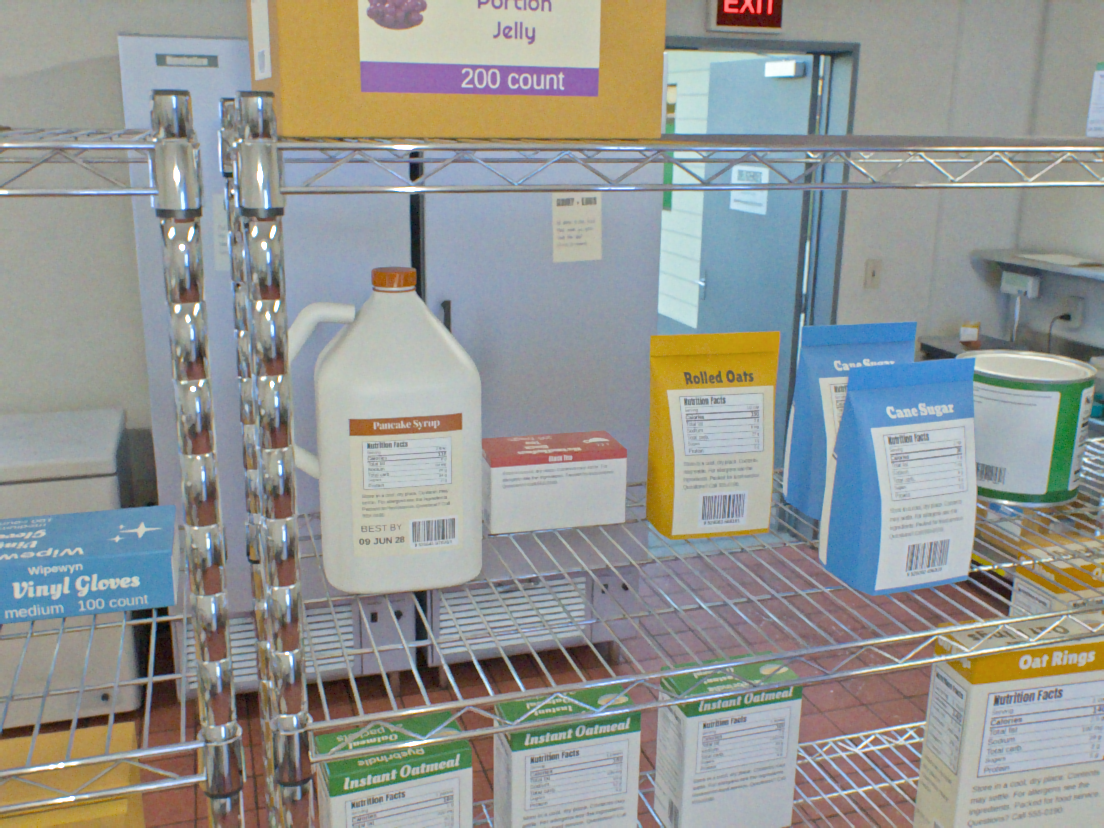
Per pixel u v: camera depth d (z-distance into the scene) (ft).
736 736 4.146
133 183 9.057
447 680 11.596
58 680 10.546
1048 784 3.941
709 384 3.675
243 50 9.047
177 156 2.137
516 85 2.691
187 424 2.292
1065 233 14.353
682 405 3.650
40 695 2.713
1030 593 4.609
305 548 10.352
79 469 10.075
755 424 3.704
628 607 11.842
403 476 3.163
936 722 3.971
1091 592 4.527
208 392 2.300
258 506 3.796
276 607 2.461
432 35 2.590
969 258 15.070
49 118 11.169
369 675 11.883
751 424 3.701
